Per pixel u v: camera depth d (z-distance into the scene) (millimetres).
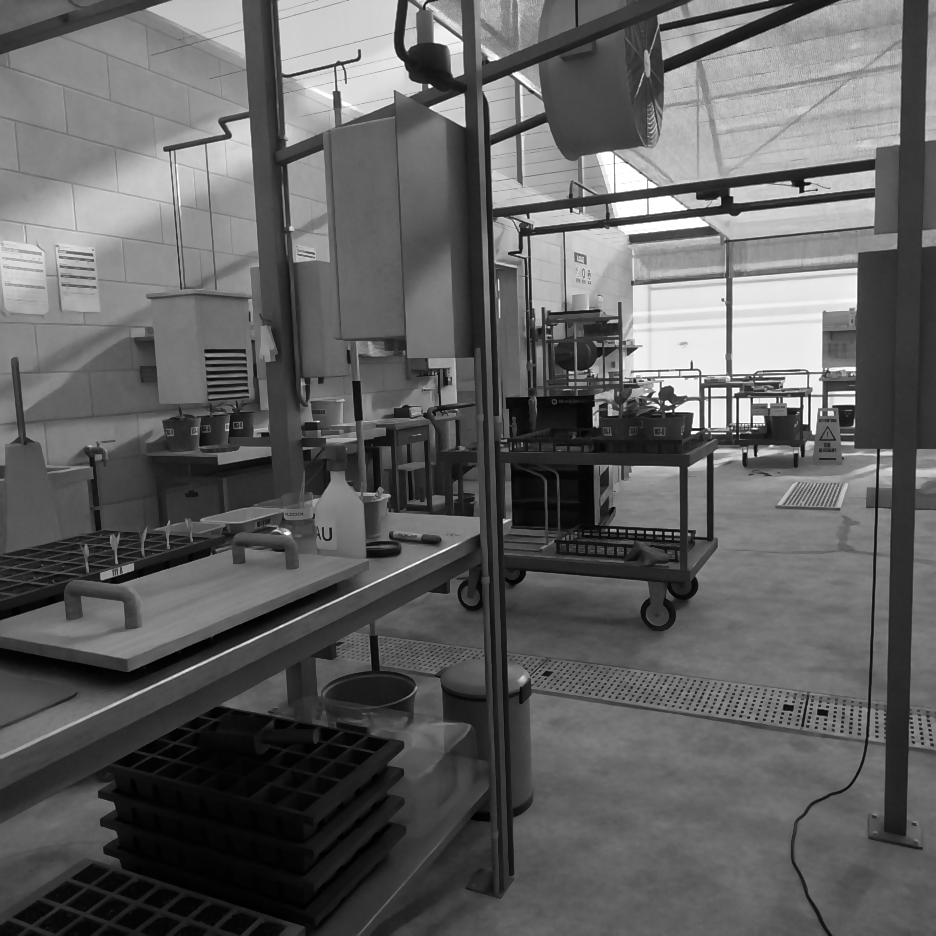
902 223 1906
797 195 8318
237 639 1168
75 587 1151
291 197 5082
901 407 1953
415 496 6298
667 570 3572
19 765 850
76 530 3035
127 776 1607
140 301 4054
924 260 1939
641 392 10417
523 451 3861
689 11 3777
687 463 3477
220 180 4531
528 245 8432
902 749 2043
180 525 1900
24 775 855
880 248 10568
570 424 5794
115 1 2969
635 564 3674
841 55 4415
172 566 1511
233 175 4622
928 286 1942
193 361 3065
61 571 1383
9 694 986
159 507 4137
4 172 3411
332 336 2884
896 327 1938
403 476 5928
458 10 3616
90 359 3801
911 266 1909
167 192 4195
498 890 1906
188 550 1530
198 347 3048
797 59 4438
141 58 4032
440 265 1643
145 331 4038
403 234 1513
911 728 2821
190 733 1759
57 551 1526
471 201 1744
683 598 4155
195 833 1561
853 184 7846
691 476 8404
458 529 1890
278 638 1219
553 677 3215
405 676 2573
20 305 3484
